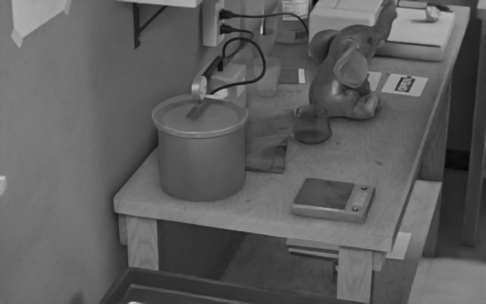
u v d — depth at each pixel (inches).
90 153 85.42
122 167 92.46
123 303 82.64
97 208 88.15
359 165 95.09
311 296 80.78
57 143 79.25
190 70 106.93
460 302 138.47
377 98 103.08
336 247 128.18
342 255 86.73
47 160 77.95
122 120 91.15
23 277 76.30
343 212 85.78
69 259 83.85
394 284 120.96
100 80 85.56
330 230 85.25
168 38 99.63
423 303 138.39
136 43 91.63
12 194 73.20
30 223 76.43
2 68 69.66
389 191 90.70
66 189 81.78
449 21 125.04
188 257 113.75
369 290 87.39
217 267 125.03
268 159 94.87
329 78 102.37
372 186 89.67
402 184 91.82
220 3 108.64
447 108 138.63
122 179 92.79
